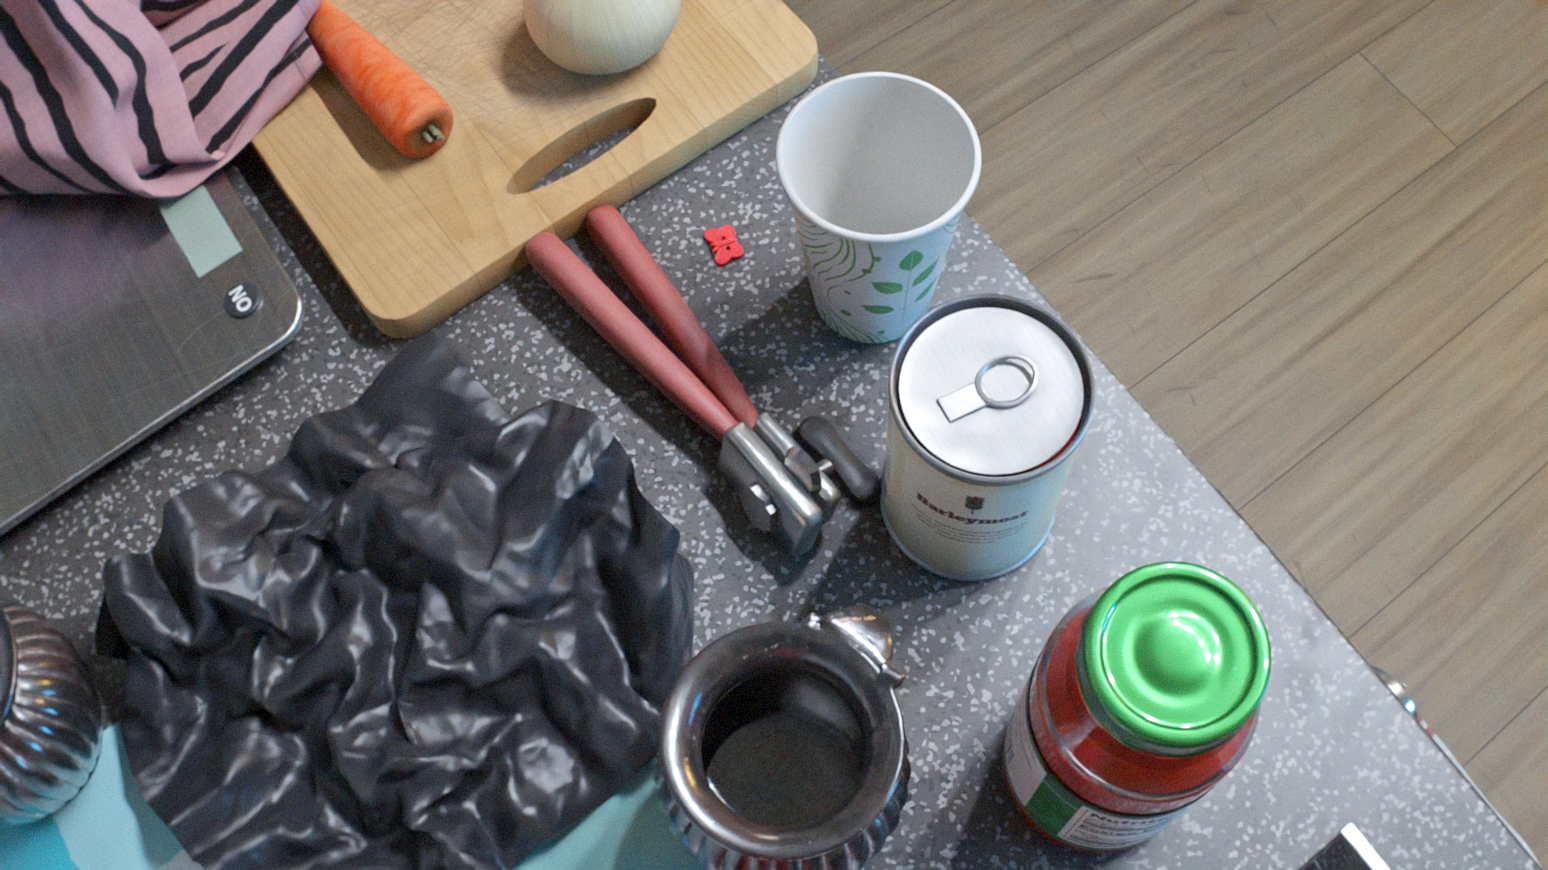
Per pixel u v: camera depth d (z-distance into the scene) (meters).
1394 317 1.705
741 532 0.643
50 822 0.590
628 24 0.673
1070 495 0.650
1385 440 1.643
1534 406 1.660
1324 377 1.674
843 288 0.628
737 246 0.697
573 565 0.608
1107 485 0.652
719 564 0.638
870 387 0.670
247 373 0.674
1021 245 1.742
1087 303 1.711
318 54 0.713
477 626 0.582
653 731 0.597
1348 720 0.609
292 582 0.592
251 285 0.669
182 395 0.650
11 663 0.518
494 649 0.584
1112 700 0.449
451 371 0.662
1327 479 1.624
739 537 0.642
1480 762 1.496
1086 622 0.462
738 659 0.525
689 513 0.647
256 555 0.589
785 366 0.675
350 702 0.580
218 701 0.599
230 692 0.590
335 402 0.668
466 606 0.581
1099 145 1.798
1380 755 0.603
